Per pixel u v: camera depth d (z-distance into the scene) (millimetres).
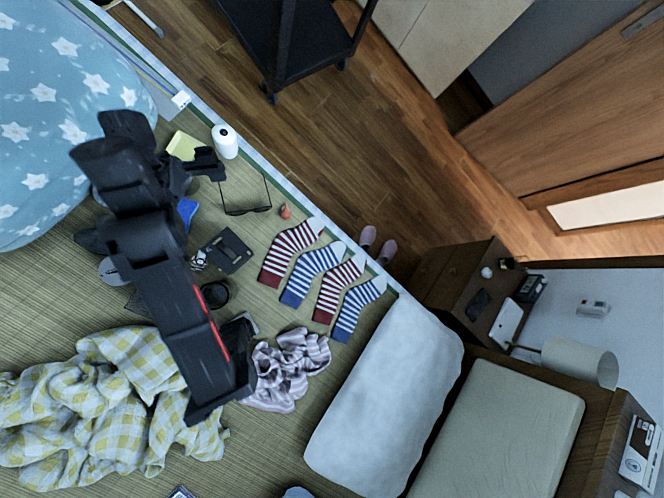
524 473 668
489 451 761
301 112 1389
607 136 1303
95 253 621
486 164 1835
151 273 273
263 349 755
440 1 1259
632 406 651
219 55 1251
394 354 815
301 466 798
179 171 374
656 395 739
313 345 783
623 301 958
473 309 1058
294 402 801
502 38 1530
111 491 628
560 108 1301
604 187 1566
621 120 1217
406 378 812
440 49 1423
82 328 625
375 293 919
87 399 539
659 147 1233
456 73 1469
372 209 1518
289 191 839
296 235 822
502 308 1117
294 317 816
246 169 787
